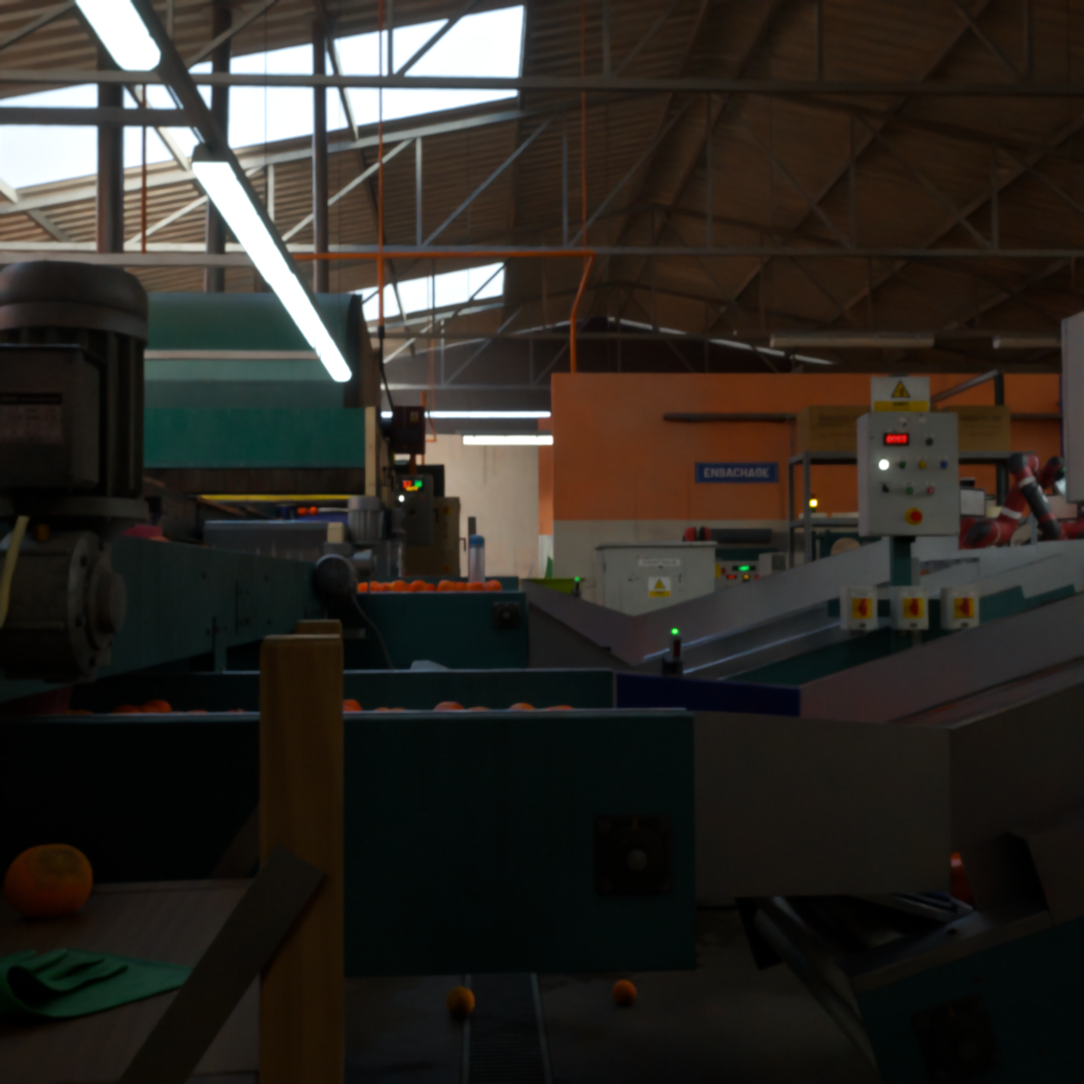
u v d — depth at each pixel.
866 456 4.298
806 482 8.321
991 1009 1.620
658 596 6.376
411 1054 2.498
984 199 15.539
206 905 1.073
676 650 2.460
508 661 4.604
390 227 16.976
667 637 5.455
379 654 4.582
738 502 12.424
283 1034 0.657
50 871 1.018
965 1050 1.574
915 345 10.217
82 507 1.231
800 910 2.095
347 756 1.548
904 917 1.886
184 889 1.135
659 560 6.382
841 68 13.159
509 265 19.690
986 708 2.485
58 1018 0.785
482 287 17.737
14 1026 0.771
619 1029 2.635
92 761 1.533
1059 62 12.122
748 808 1.626
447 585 4.750
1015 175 14.644
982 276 18.082
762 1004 2.791
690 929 1.560
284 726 0.662
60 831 1.528
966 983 1.620
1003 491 8.839
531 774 1.557
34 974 0.802
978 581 4.669
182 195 14.297
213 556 2.653
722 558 11.567
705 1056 2.477
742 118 13.551
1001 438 8.440
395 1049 2.526
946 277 19.088
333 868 0.664
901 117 13.616
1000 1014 1.621
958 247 17.776
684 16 12.250
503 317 23.334
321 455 8.391
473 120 13.394
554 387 12.375
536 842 1.555
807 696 2.471
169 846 1.534
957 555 5.527
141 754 1.536
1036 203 15.623
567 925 1.554
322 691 0.666
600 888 1.538
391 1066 2.435
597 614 5.444
